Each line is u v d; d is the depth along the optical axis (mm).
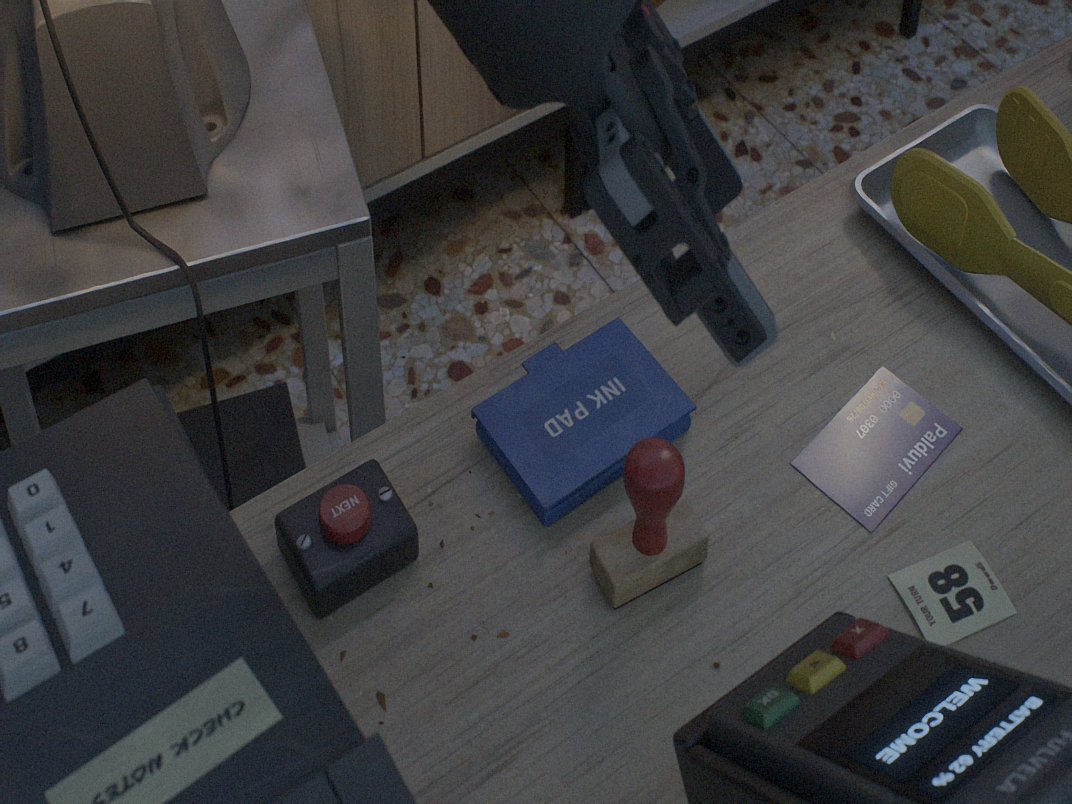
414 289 2226
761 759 509
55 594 489
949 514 722
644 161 480
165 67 1082
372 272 1172
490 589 692
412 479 735
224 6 1325
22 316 1081
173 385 2098
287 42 1290
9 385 1556
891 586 694
